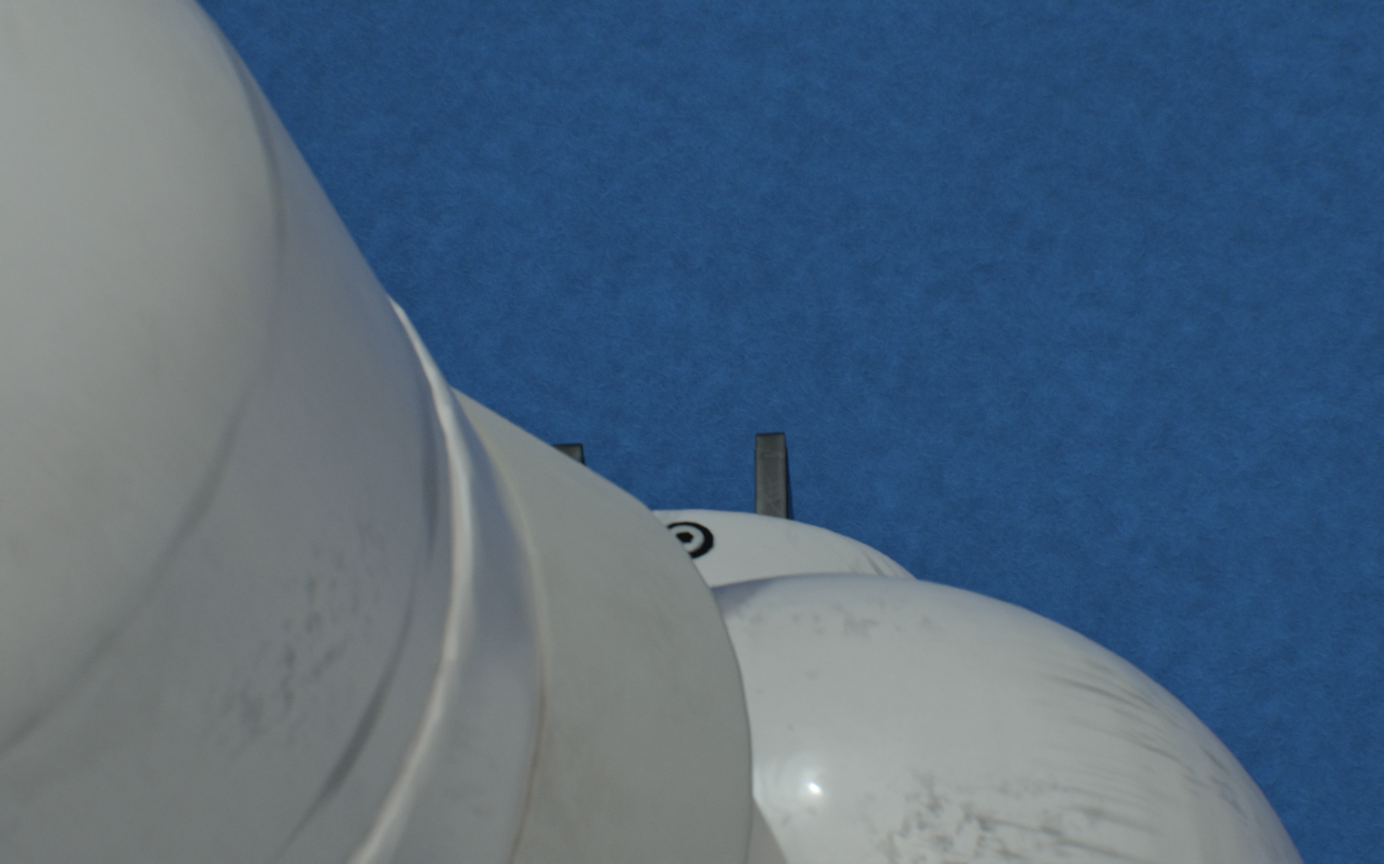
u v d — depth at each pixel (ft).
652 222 2.465
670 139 2.486
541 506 0.882
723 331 2.434
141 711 0.692
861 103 2.487
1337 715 2.316
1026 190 2.456
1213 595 2.348
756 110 2.490
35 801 0.683
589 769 0.852
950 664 0.993
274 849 0.747
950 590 1.050
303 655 0.732
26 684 0.663
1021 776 0.964
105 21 0.695
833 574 1.060
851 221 2.456
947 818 0.954
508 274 2.459
